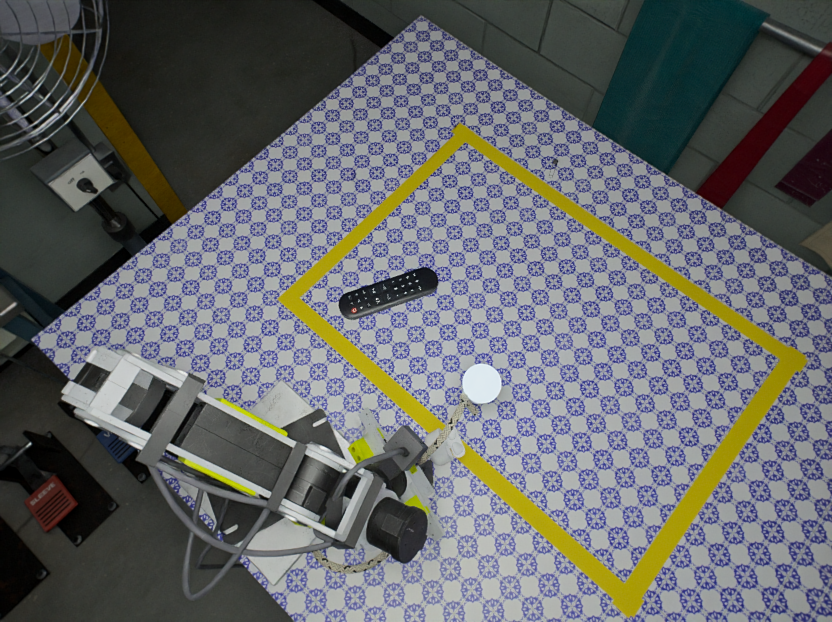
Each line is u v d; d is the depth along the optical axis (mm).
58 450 1742
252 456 651
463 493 955
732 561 919
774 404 1013
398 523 683
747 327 1066
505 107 1260
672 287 1097
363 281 1102
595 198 1172
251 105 2270
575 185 1184
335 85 2309
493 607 893
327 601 896
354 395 1017
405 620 887
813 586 909
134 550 1664
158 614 1604
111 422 585
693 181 1783
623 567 915
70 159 1083
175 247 1130
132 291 1094
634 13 1527
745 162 1464
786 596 903
